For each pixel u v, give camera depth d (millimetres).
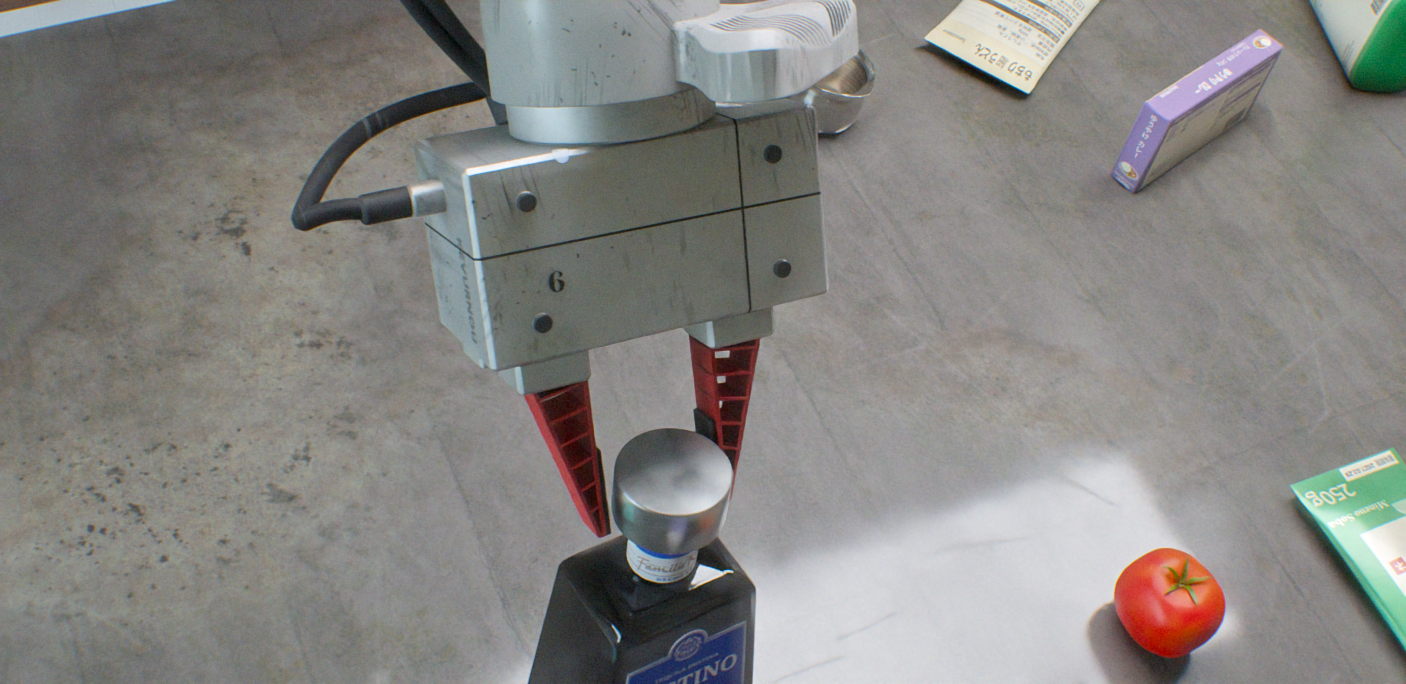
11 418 897
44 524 859
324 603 856
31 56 1076
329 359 955
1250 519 980
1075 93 1204
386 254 1011
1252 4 1311
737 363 548
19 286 955
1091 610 923
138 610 836
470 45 501
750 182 496
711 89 442
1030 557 940
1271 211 1156
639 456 529
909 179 1120
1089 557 946
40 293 954
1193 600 872
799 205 507
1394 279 1132
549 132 473
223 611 844
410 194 474
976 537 943
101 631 826
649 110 469
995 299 1062
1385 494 984
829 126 1119
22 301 948
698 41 450
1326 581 959
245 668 826
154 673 816
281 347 955
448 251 491
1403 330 1101
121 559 853
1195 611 869
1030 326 1052
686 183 486
